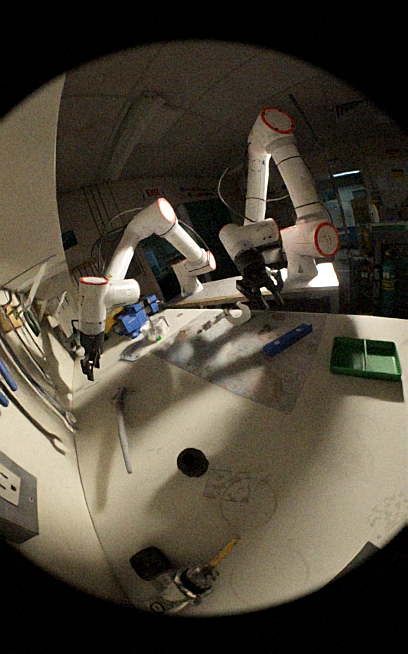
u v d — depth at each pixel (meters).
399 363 0.135
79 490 0.155
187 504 0.134
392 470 0.058
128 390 0.398
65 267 0.564
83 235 1.474
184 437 0.231
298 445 0.155
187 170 2.025
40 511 0.062
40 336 0.481
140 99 0.461
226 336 0.458
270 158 1.894
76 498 0.133
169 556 0.074
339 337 0.251
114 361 0.599
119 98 0.399
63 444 0.225
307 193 0.344
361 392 0.161
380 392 0.140
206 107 0.726
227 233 0.462
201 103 0.664
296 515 0.084
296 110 0.681
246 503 0.118
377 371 0.154
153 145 1.147
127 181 1.658
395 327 0.199
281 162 0.326
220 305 2.994
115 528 0.106
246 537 0.082
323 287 0.470
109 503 0.143
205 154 1.655
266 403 0.232
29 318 0.307
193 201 2.409
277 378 0.265
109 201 1.580
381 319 0.239
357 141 0.895
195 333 0.548
